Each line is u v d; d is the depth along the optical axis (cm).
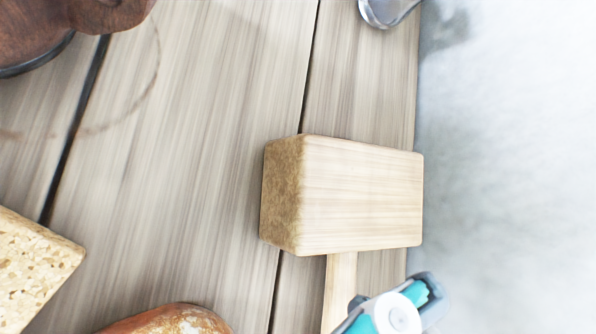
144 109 18.4
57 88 16.1
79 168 16.3
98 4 10.6
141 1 9.9
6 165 14.7
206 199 19.9
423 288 7.0
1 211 13.0
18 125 15.1
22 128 15.2
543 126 23.7
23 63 13.6
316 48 26.5
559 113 23.0
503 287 23.4
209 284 19.3
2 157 14.6
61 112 16.1
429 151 32.0
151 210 18.0
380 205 20.4
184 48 20.1
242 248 20.8
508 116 26.1
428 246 29.5
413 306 6.5
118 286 16.7
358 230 19.2
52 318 15.0
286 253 22.6
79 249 14.6
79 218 16.1
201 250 19.3
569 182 21.5
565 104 22.8
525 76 25.7
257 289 21.1
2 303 12.1
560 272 20.8
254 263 21.2
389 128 30.5
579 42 23.0
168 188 18.7
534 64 25.3
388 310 6.2
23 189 14.9
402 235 21.5
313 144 17.6
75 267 13.6
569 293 20.2
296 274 22.8
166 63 19.4
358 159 19.5
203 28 21.0
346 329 6.2
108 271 16.5
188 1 20.6
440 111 32.1
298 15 25.8
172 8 20.0
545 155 23.1
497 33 28.7
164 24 19.6
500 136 26.2
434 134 32.0
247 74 22.5
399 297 6.5
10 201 14.6
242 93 22.1
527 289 22.1
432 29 35.7
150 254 17.7
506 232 24.1
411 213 22.1
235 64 22.1
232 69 21.9
